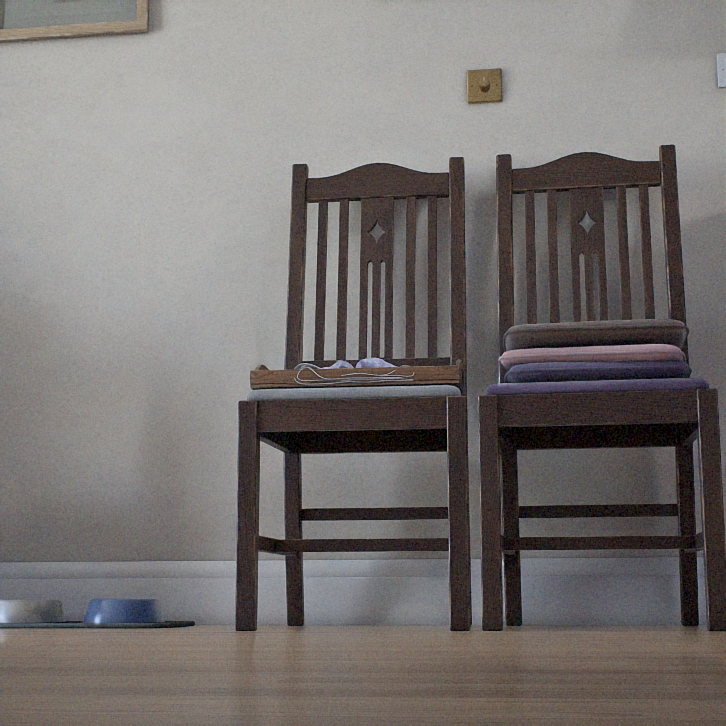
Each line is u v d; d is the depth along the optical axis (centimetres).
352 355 313.3
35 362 325.0
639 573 293.0
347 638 197.8
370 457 308.3
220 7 334.6
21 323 327.4
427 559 301.4
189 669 110.2
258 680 94.8
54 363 324.2
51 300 327.3
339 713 67.0
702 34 314.5
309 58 328.5
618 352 248.8
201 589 306.8
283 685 89.1
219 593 306.0
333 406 254.0
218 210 324.9
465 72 321.7
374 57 325.9
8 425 323.1
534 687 86.3
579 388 247.9
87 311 325.3
